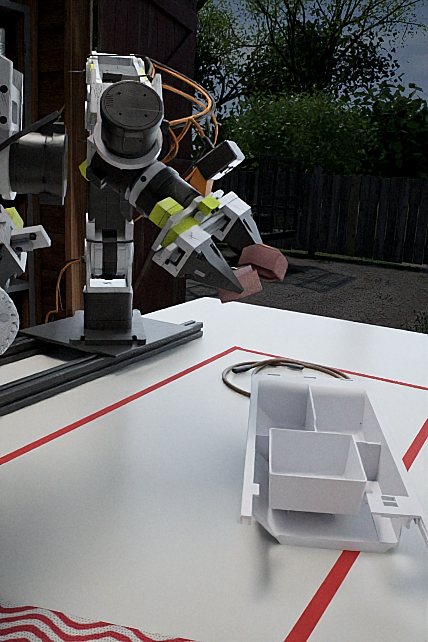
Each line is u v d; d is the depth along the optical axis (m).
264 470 0.614
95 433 0.719
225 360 1.030
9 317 0.416
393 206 8.005
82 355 1.020
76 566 0.473
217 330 1.228
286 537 0.515
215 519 0.550
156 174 0.620
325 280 6.602
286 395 0.723
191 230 0.584
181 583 0.459
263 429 0.689
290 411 0.727
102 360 0.913
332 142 9.943
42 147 0.522
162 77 2.831
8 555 0.481
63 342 0.967
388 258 8.180
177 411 0.799
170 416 0.781
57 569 0.467
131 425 0.747
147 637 0.400
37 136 0.528
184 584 0.458
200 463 0.657
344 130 10.422
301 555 0.501
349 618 0.428
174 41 2.984
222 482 0.618
